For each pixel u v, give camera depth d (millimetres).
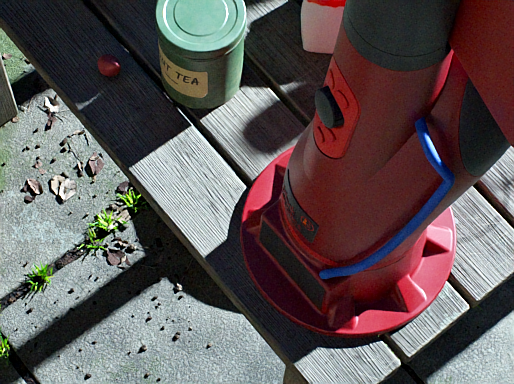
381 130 913
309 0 1264
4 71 1945
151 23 1311
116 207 2012
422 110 905
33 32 1302
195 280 1969
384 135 920
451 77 904
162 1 1186
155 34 1305
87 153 2055
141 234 1999
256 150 1253
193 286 1965
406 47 818
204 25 1177
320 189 1026
